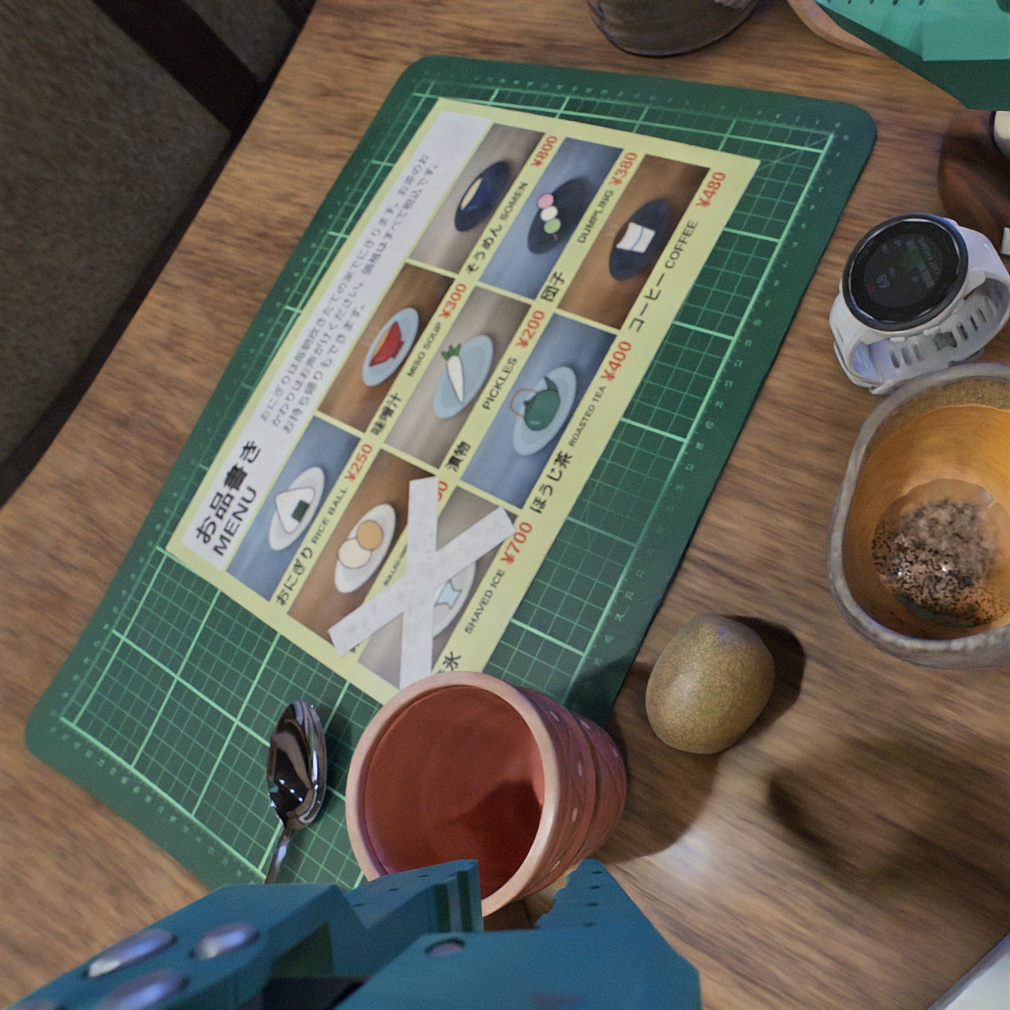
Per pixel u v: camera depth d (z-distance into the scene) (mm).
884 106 335
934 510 267
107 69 1403
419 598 333
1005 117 277
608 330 342
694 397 321
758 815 273
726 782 279
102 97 1405
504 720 271
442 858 242
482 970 77
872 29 199
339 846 315
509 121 396
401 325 379
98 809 362
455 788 266
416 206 399
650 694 254
